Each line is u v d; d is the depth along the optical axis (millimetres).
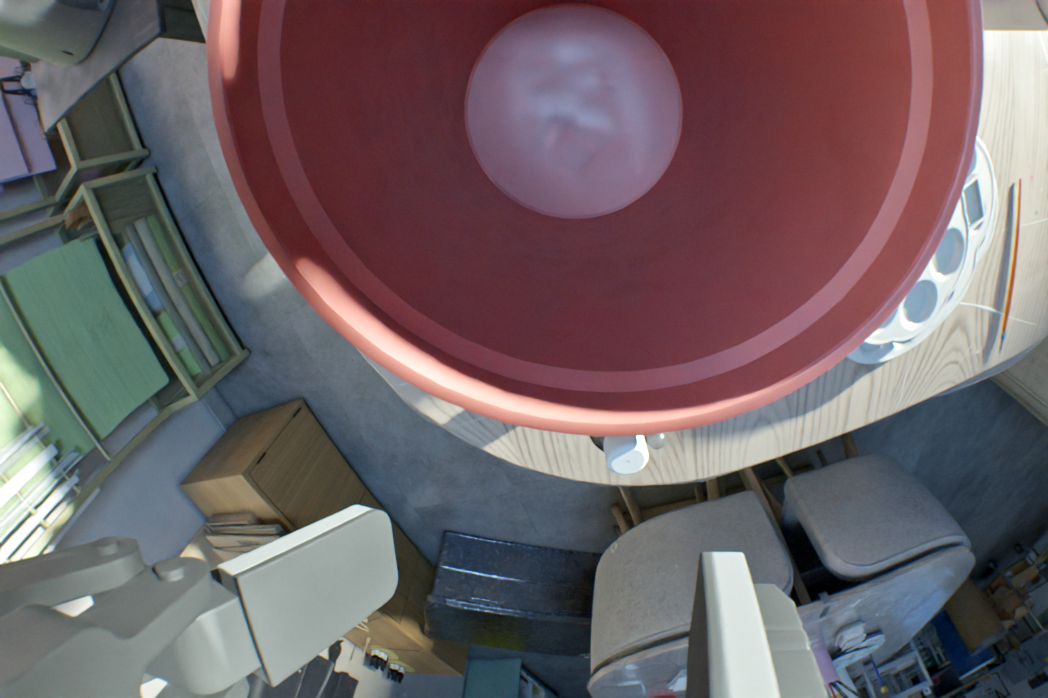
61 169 743
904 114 62
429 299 105
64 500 660
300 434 1262
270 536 975
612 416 93
